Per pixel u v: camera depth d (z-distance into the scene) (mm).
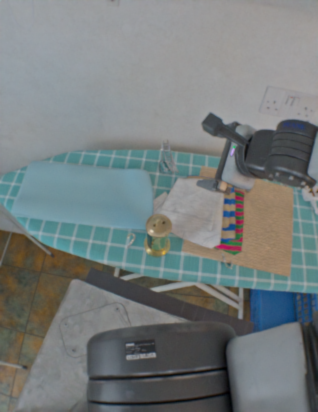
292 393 138
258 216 730
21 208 704
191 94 739
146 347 171
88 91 765
